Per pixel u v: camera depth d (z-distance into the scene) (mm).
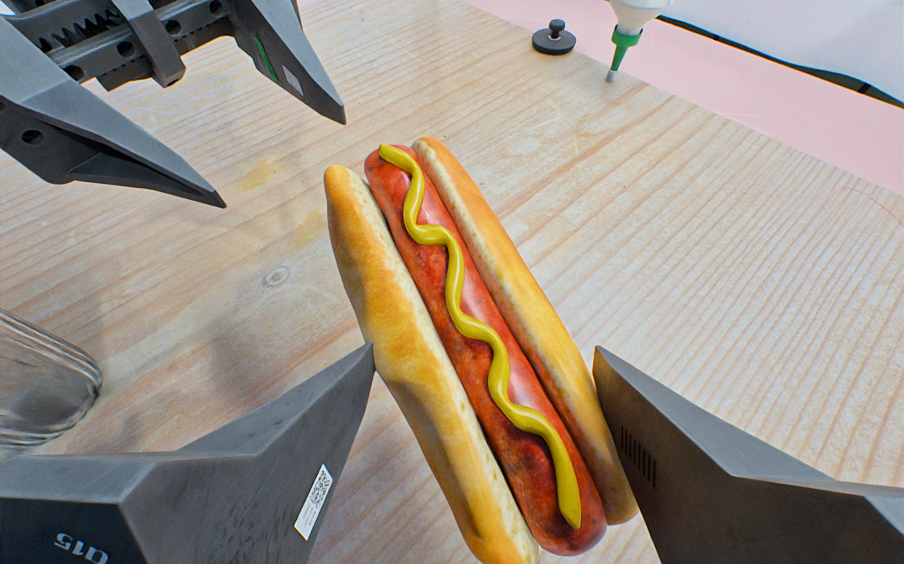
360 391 113
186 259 312
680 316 281
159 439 236
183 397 250
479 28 527
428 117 416
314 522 92
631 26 391
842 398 247
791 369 258
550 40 489
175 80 180
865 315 280
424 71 467
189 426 240
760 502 58
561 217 335
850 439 234
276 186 358
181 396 250
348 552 204
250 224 332
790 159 375
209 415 243
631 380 96
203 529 60
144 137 122
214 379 256
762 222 330
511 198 348
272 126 408
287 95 440
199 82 456
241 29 174
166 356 266
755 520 59
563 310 284
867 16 419
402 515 213
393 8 563
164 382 255
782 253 312
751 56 487
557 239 321
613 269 304
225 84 454
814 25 444
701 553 72
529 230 327
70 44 150
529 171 367
